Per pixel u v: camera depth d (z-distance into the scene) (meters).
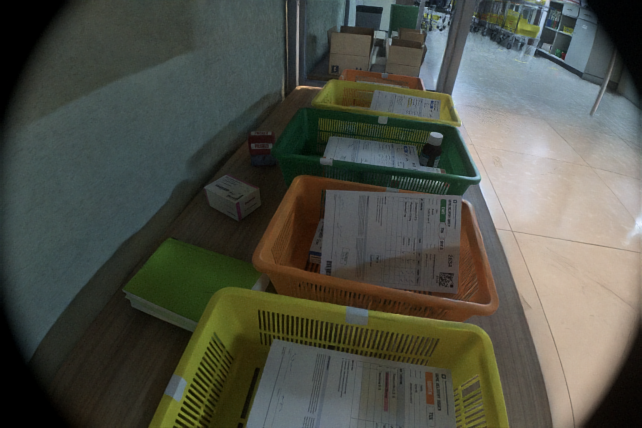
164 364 0.353
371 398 0.293
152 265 0.425
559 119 1.743
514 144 1.360
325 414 0.280
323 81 1.412
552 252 0.795
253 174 0.704
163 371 0.346
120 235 0.498
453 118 0.776
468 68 2.674
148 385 0.330
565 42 3.736
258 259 0.370
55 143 0.347
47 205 0.349
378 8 2.609
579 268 0.748
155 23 0.481
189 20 0.572
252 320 0.349
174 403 0.242
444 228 0.436
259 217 0.584
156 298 0.384
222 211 0.586
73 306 0.409
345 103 0.985
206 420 0.308
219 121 0.785
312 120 0.746
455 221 0.434
